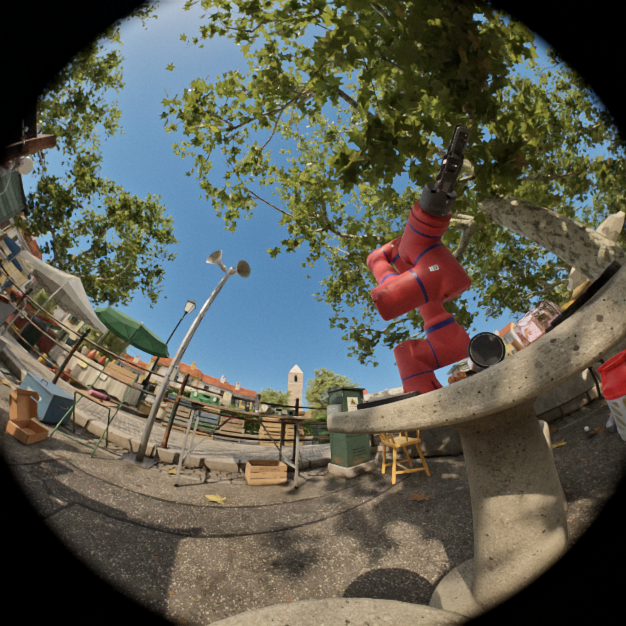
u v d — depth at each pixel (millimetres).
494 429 166
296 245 3143
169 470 624
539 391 62
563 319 58
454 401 145
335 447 1492
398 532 276
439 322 532
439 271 274
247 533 288
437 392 176
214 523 291
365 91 517
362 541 266
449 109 517
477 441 186
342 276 6298
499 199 1118
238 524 338
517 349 313
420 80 359
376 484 879
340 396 1864
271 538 285
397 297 324
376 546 220
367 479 1020
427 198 225
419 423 175
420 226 275
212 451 1307
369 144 860
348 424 305
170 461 778
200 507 374
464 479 511
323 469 1452
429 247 295
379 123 726
